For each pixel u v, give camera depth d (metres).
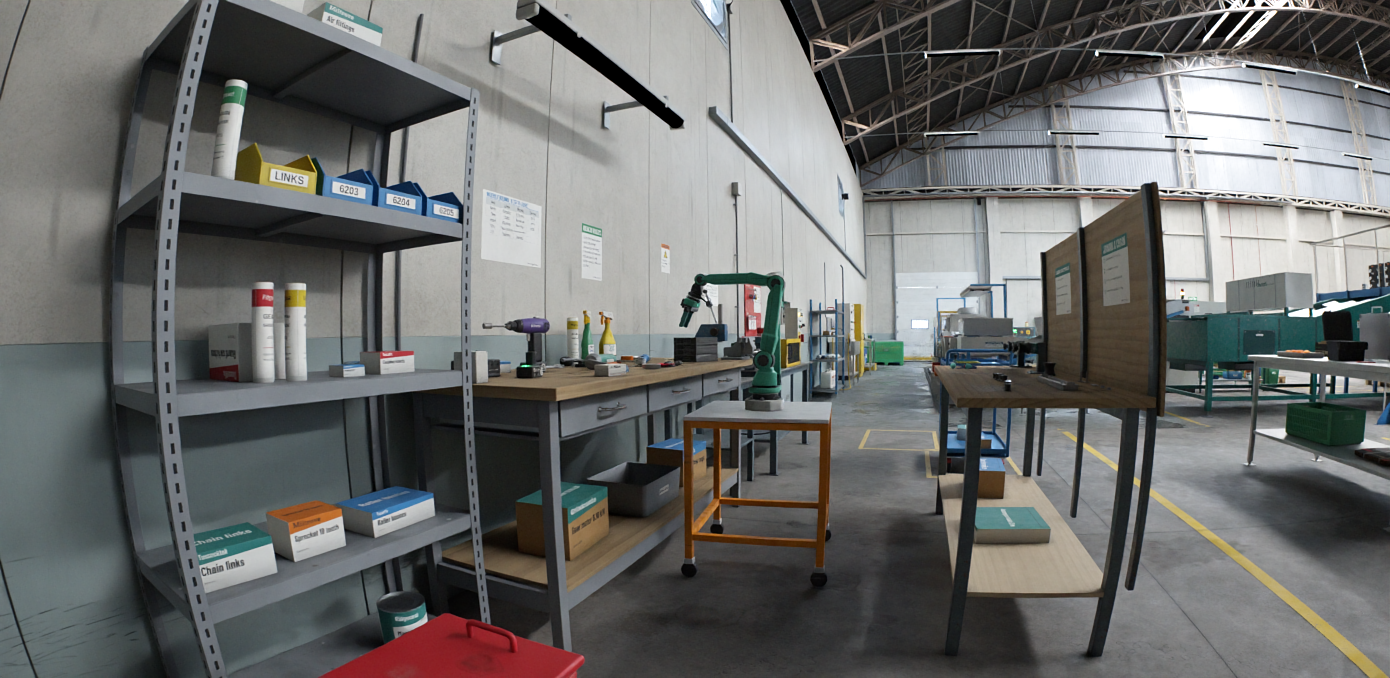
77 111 0.791
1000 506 2.388
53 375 0.801
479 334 2.289
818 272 10.214
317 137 1.515
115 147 0.912
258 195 0.962
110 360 0.932
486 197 2.301
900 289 20.088
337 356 1.641
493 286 2.367
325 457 1.585
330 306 1.613
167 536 1.062
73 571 0.791
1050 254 2.683
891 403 8.245
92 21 0.761
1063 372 2.373
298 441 1.494
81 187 0.841
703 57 4.739
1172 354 6.378
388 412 1.839
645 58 3.675
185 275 1.147
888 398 8.893
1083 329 2.085
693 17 4.515
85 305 0.882
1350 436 2.206
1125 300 1.627
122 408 0.964
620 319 3.420
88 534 0.850
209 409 0.873
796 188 8.454
